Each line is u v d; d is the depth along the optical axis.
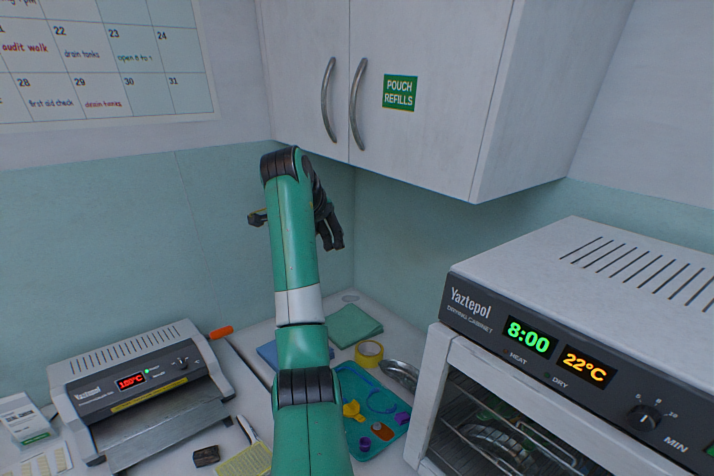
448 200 1.017
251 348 1.253
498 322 0.514
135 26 0.746
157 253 1.008
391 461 0.914
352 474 0.367
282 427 0.414
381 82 0.659
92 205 0.859
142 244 0.972
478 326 0.546
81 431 0.896
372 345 1.225
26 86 0.698
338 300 1.505
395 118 0.667
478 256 0.580
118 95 0.787
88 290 0.950
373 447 0.941
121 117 0.810
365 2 0.617
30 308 0.892
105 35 0.727
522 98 0.539
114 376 0.928
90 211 0.862
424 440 0.781
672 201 0.646
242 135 0.987
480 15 0.488
